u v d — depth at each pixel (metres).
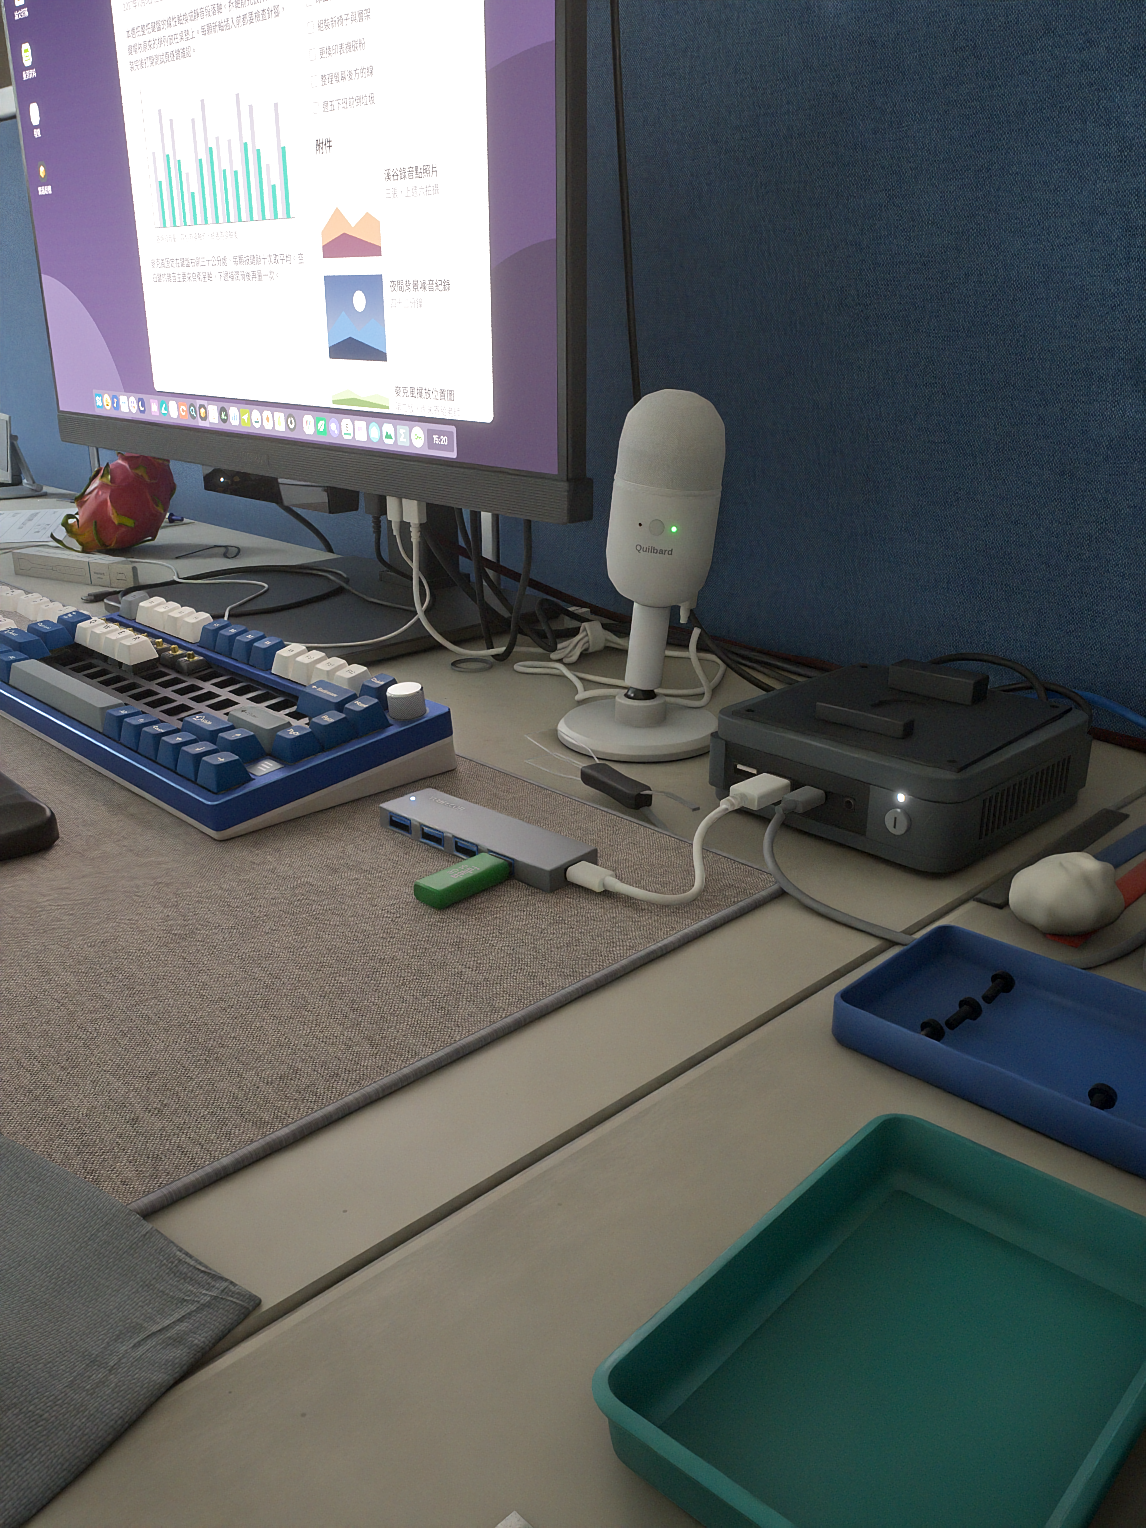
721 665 0.818
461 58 0.656
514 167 0.649
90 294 0.990
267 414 0.860
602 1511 0.253
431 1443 0.268
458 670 0.819
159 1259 0.315
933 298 0.737
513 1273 0.315
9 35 0.978
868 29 0.725
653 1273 0.315
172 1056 0.400
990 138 0.691
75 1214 0.328
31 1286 0.309
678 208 0.851
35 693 0.687
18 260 1.594
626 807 0.582
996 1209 0.327
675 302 0.872
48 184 0.993
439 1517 0.252
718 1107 0.379
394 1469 0.262
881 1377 0.282
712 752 0.592
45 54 0.947
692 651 0.698
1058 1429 0.269
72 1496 0.257
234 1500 0.256
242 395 0.876
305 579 1.029
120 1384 0.280
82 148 0.943
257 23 0.764
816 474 0.824
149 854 0.545
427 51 0.671
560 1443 0.268
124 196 0.919
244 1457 0.265
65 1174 0.340
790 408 0.826
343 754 0.587
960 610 0.773
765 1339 0.292
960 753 0.529
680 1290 0.309
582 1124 0.372
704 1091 0.387
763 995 0.440
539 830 0.541
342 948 0.466
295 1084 0.385
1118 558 0.697
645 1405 0.271
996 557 0.748
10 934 0.477
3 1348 0.285
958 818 0.515
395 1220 0.333
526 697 0.766
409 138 0.697
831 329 0.790
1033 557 0.732
